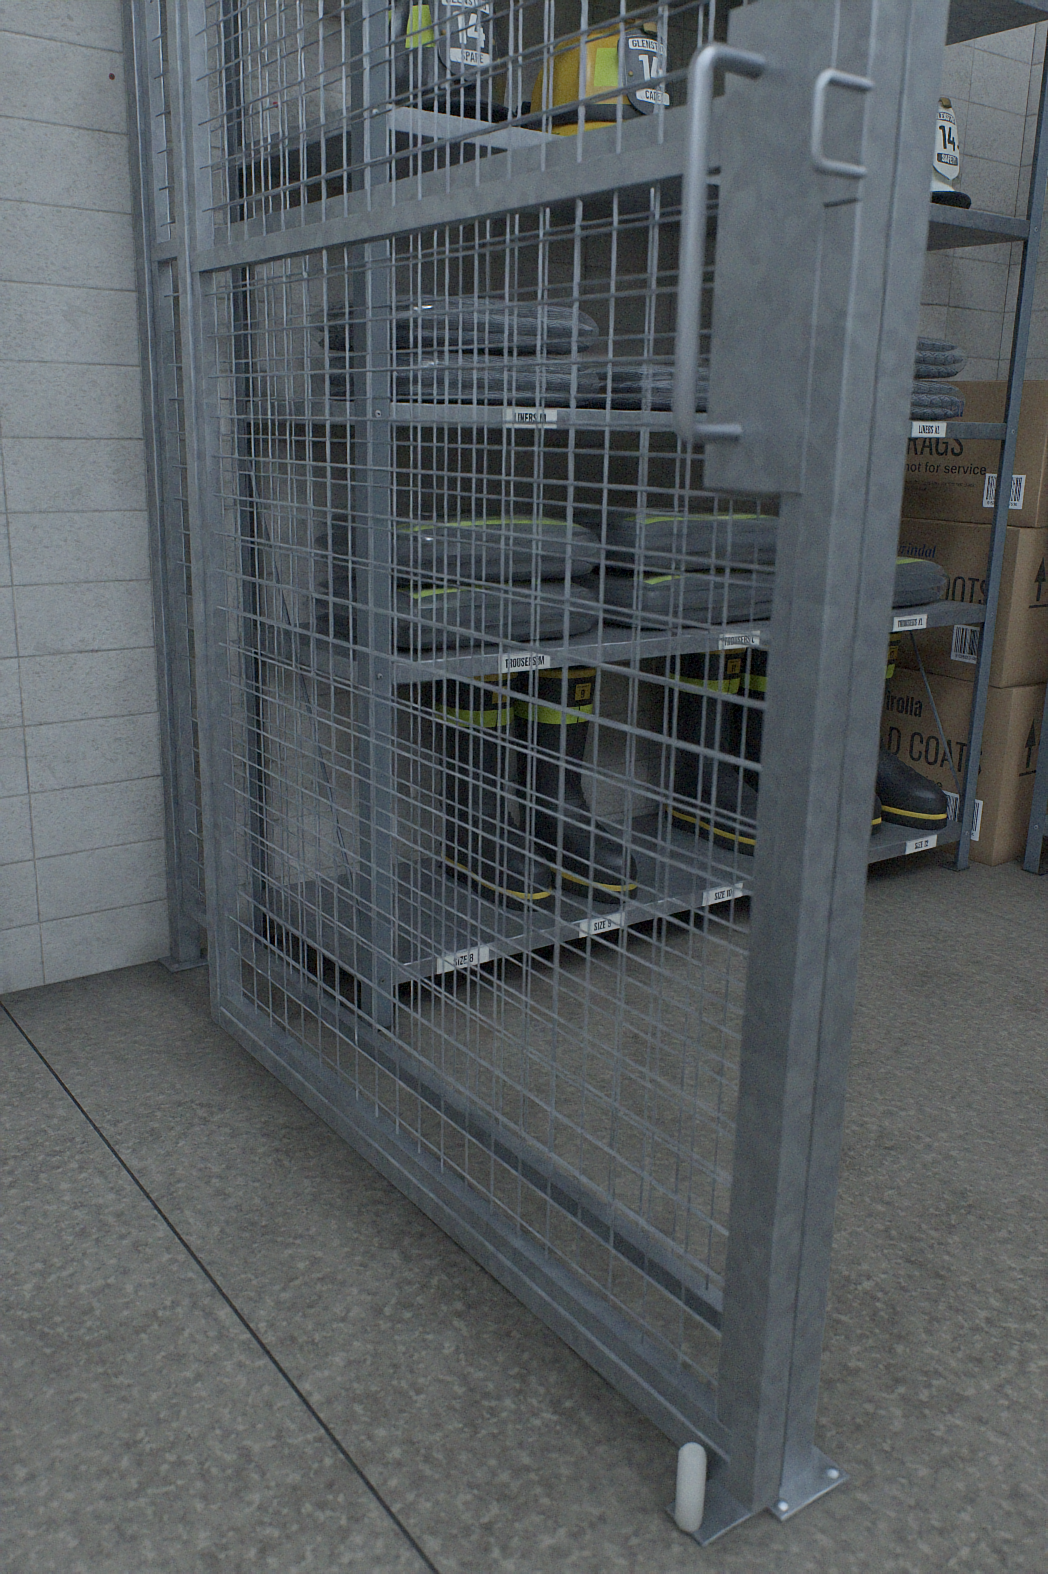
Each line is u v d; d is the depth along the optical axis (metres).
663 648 2.246
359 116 1.729
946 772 2.990
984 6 2.427
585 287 2.526
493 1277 1.477
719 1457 1.129
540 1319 1.409
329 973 2.281
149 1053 1.978
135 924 2.276
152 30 1.908
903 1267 1.511
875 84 0.821
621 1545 1.126
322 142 1.404
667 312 2.653
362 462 1.846
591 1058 1.995
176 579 2.113
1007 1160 1.740
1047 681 2.924
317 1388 1.301
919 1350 1.375
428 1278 1.472
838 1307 1.440
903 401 0.955
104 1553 1.106
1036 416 2.735
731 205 0.923
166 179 1.942
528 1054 1.459
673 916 2.586
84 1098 1.843
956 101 3.000
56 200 1.945
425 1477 1.194
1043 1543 1.138
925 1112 1.859
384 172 1.755
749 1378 1.081
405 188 1.409
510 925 2.246
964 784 2.890
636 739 2.865
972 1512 1.169
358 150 1.743
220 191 2.081
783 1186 1.024
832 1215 1.135
